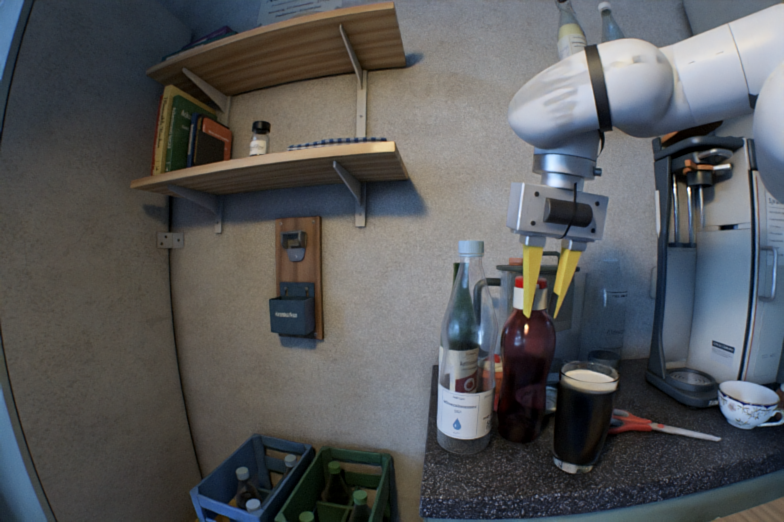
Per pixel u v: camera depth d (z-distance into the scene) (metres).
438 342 0.751
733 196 0.378
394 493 0.791
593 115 0.221
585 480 0.287
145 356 0.738
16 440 0.345
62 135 0.466
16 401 0.362
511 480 0.311
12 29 0.304
